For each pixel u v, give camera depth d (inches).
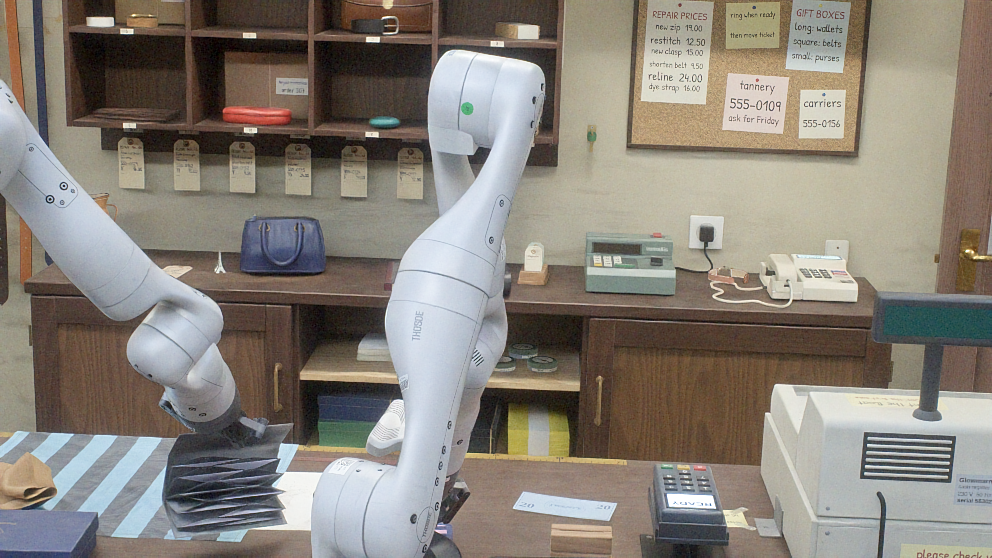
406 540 50.88
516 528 77.08
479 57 55.64
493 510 79.42
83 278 54.27
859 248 142.80
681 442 131.96
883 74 138.86
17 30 139.64
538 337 146.03
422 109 141.33
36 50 139.99
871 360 129.08
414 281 53.11
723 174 141.75
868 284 140.14
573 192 142.83
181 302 57.23
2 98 49.63
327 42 137.57
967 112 129.99
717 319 128.91
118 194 144.97
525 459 87.36
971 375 135.12
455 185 57.96
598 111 140.91
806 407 72.52
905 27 137.77
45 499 76.76
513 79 54.74
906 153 140.48
